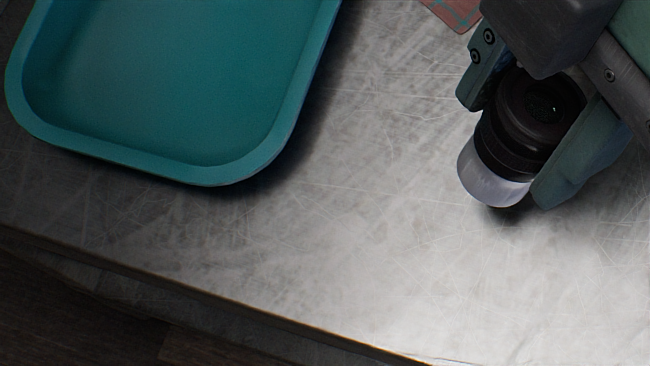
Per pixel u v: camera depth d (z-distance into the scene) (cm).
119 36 50.9
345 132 49.6
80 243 47.6
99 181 48.6
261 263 47.3
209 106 49.6
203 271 47.2
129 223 47.9
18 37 48.0
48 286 137.0
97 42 50.7
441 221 48.1
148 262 47.3
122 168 48.9
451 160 49.2
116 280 117.3
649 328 46.4
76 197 48.4
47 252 104.8
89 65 50.3
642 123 33.1
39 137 46.2
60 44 49.6
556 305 46.8
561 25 30.9
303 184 48.7
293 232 47.9
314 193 48.5
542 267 47.4
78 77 50.1
